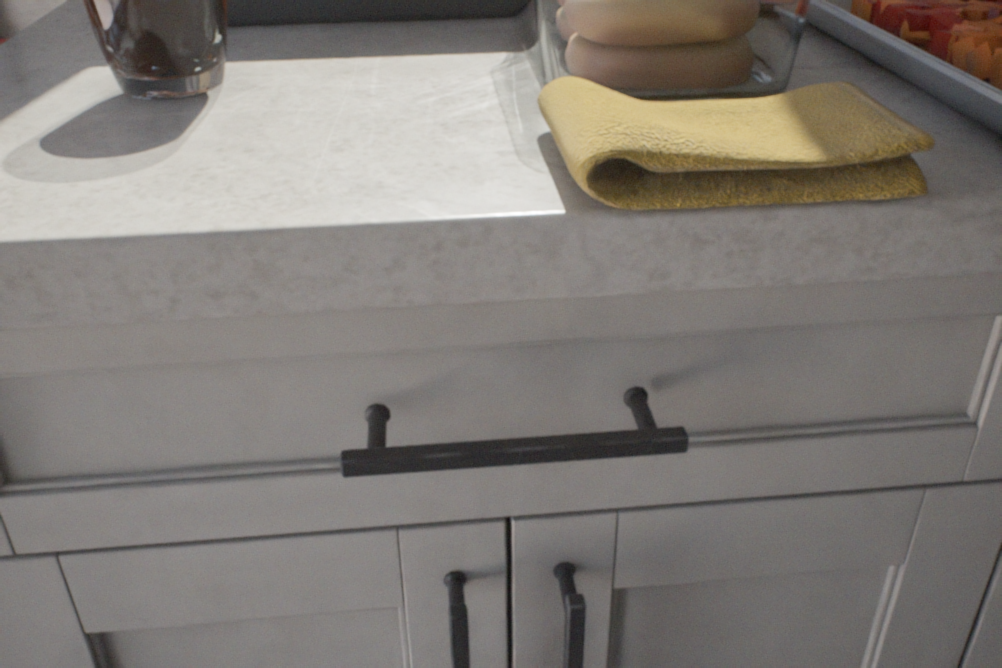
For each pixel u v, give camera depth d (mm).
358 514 482
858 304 447
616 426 480
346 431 464
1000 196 387
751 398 480
